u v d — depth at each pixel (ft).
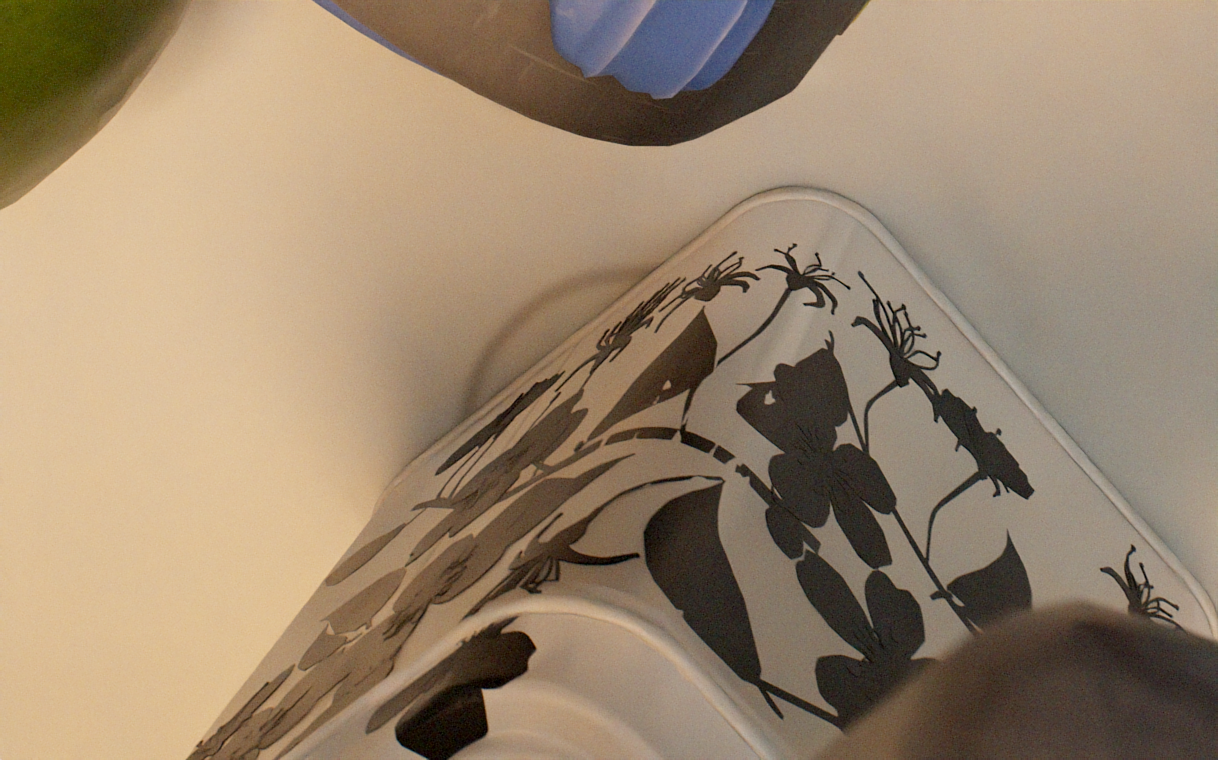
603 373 0.791
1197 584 0.880
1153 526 0.884
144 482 0.950
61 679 0.983
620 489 0.650
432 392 0.917
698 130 0.693
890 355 0.803
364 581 0.787
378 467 0.931
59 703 0.987
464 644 0.584
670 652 0.580
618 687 0.562
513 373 0.909
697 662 0.585
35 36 0.705
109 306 0.930
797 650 0.636
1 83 0.704
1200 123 0.837
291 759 0.607
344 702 0.641
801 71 0.748
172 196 0.912
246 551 0.951
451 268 0.901
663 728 0.563
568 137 0.878
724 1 0.636
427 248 0.900
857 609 0.675
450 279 0.902
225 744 0.720
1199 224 0.848
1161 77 0.835
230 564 0.954
